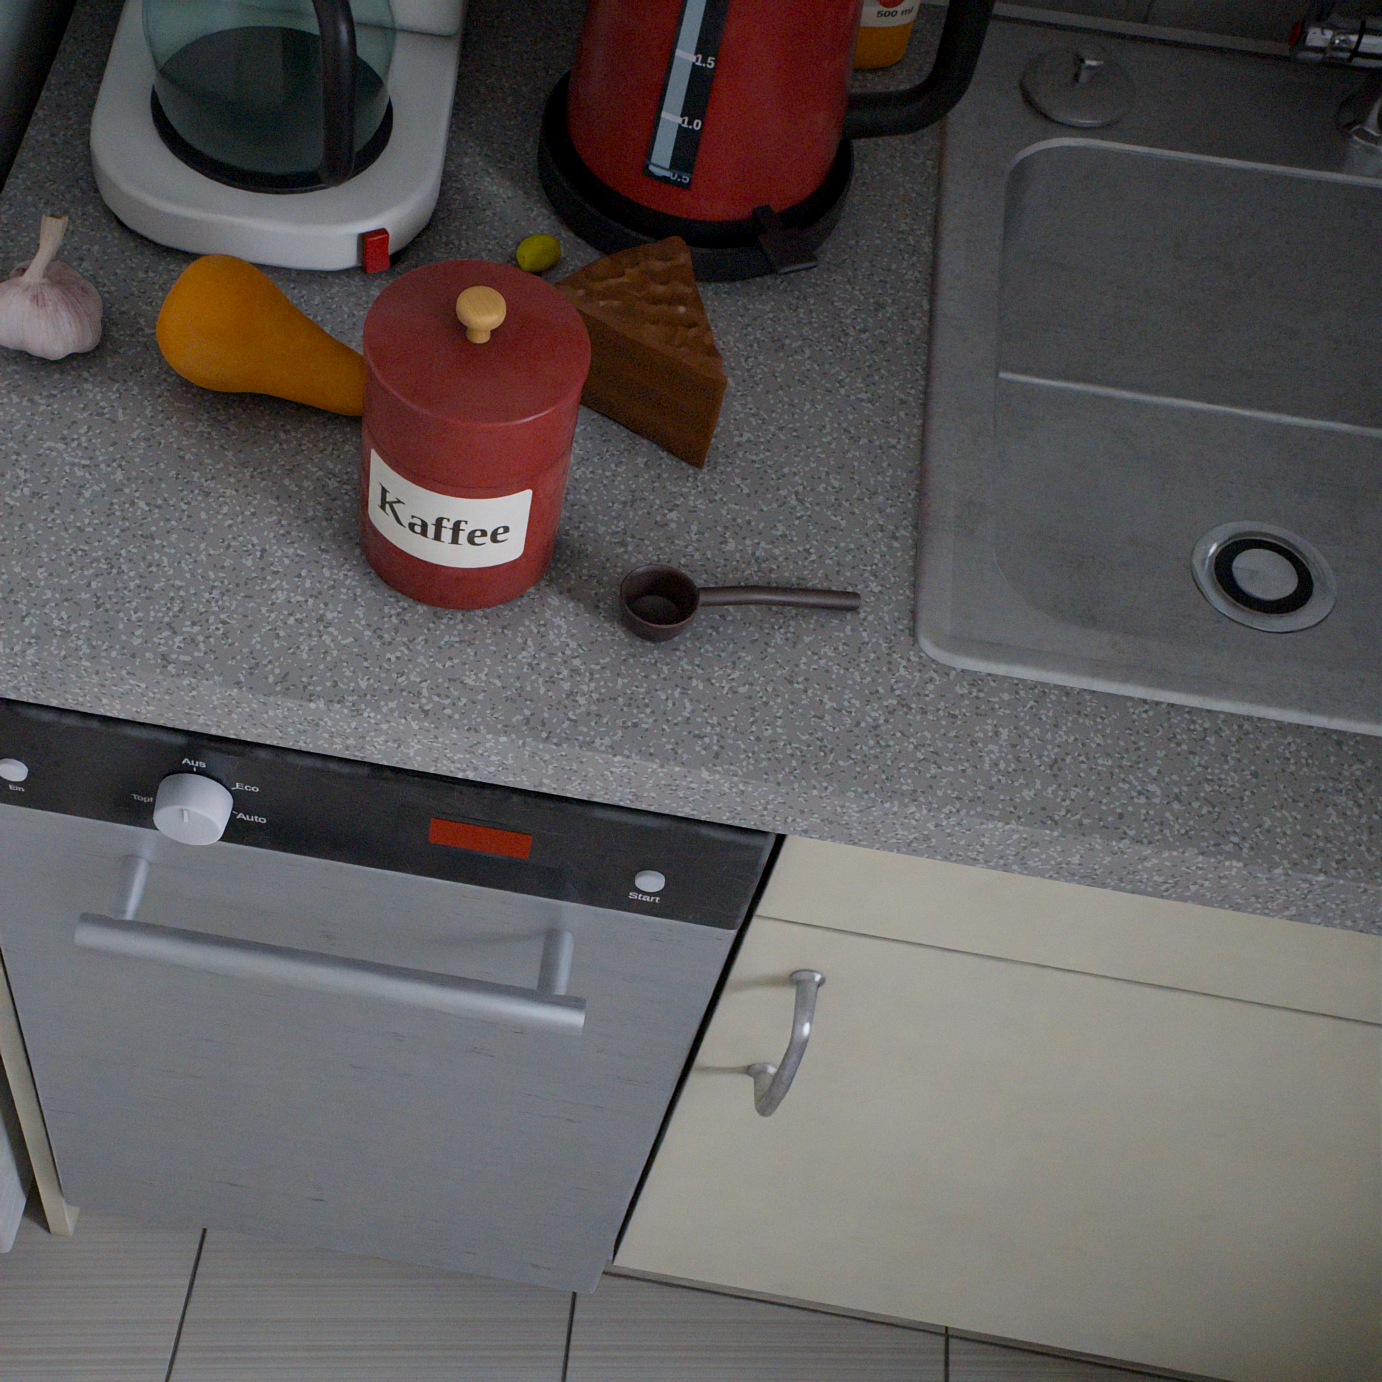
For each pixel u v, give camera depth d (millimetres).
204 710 942
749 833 1013
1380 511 1293
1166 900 1032
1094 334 1297
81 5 1172
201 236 1053
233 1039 1309
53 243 987
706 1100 1311
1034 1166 1320
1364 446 1323
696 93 1023
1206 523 1275
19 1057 1411
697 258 1087
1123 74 1214
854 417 1059
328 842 1073
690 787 937
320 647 944
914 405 1068
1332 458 1315
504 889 1088
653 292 999
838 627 981
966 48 1051
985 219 1148
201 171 1054
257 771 1024
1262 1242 1365
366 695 931
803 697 956
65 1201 1614
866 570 1003
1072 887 1034
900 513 1025
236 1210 1573
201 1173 1518
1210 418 1325
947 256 1126
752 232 1092
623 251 1016
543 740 927
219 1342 1680
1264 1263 1393
